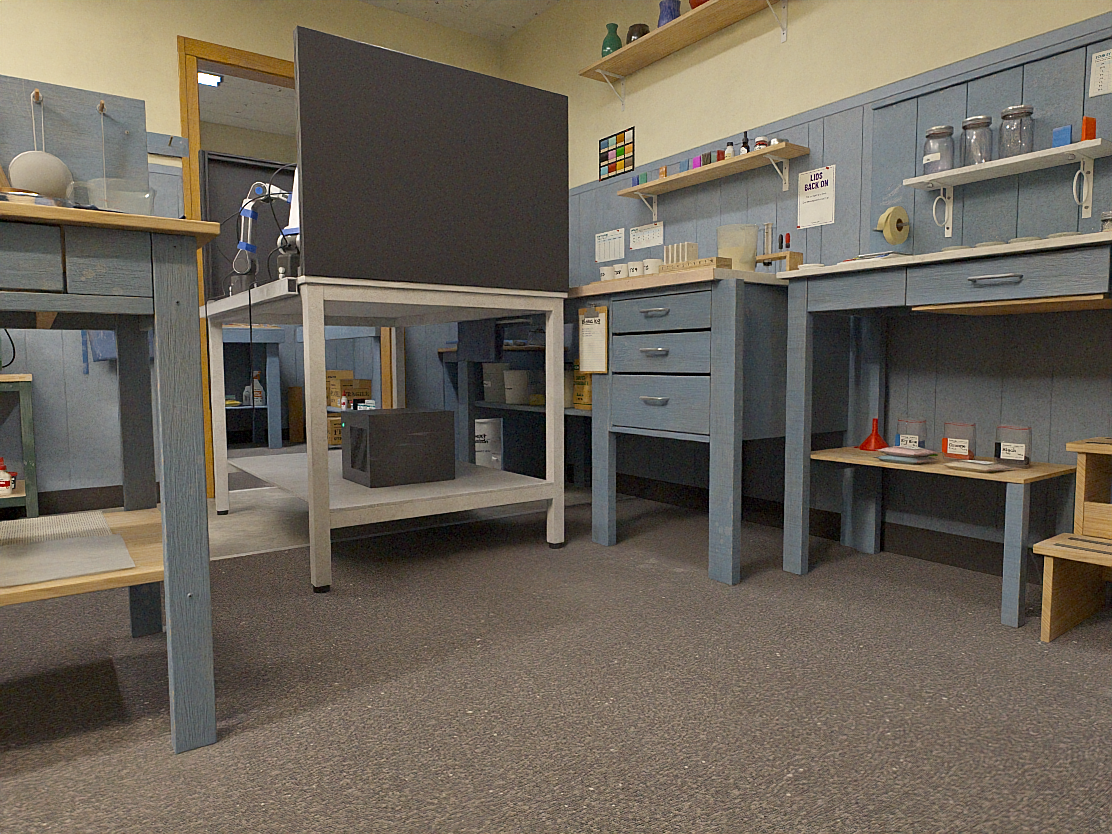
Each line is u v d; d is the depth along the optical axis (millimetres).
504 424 3645
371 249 2035
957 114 2182
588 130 3627
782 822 1010
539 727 1276
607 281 2469
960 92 2173
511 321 2855
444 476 2504
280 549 2500
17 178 1539
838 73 2511
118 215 1075
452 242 2179
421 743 1224
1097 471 1784
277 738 1242
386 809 1043
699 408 2146
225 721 1302
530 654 1595
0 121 1545
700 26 2886
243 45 3451
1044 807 1041
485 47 4196
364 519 2086
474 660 1564
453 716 1317
